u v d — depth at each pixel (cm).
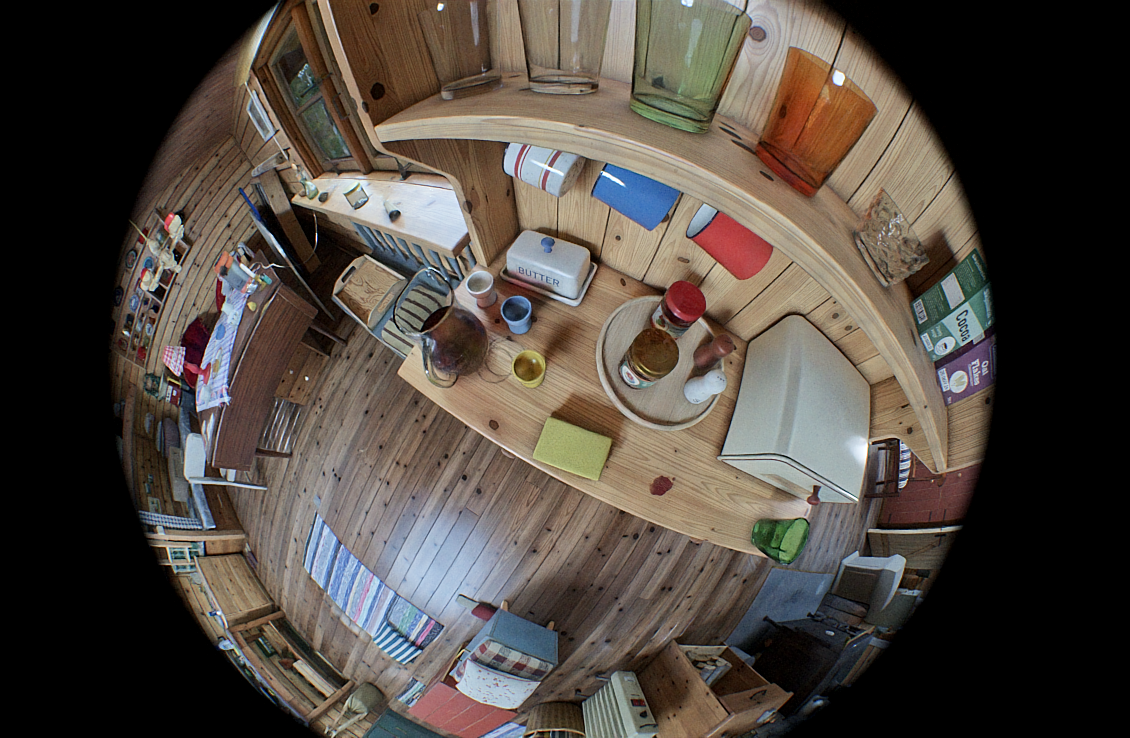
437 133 13.3
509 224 46.5
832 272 7.7
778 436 22.7
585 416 38.2
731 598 78.4
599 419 38.0
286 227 113.7
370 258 99.3
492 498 108.3
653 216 23.9
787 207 8.3
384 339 84.2
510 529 103.0
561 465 33.0
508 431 37.5
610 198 24.7
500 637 58.3
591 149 11.0
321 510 98.0
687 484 33.9
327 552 87.0
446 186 52.0
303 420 118.1
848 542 69.4
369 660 53.2
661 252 37.7
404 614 78.2
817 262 8.1
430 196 50.8
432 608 82.8
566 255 40.9
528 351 36.4
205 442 37.7
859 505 80.1
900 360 5.8
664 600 84.7
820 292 22.8
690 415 34.9
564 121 10.2
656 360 28.6
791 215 8.1
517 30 12.9
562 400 39.1
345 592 77.3
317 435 115.3
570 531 102.6
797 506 29.6
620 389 36.5
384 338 84.7
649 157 9.9
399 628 72.9
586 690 58.1
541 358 36.4
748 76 8.7
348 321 143.4
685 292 32.0
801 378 23.7
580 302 44.0
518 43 14.8
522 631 67.0
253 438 69.8
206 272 82.8
